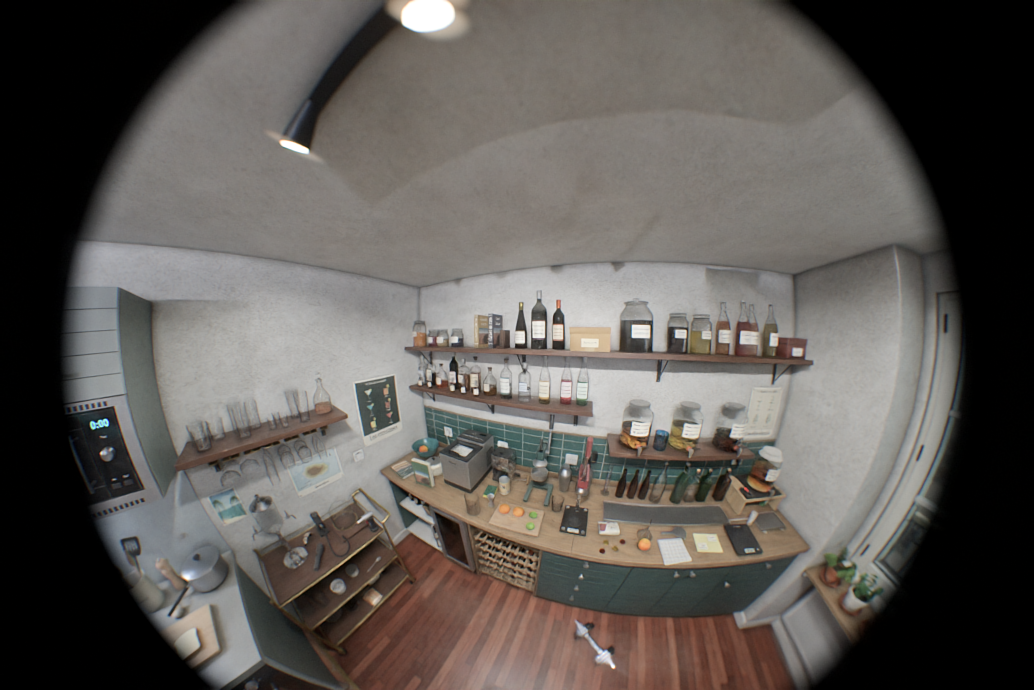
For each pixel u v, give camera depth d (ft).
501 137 0.974
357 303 3.689
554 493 3.743
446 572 3.471
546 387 3.743
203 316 1.006
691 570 1.523
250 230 1.082
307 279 2.583
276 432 1.744
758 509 1.744
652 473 3.388
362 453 3.718
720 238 1.745
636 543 2.183
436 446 5.322
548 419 4.271
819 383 1.287
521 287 4.229
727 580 1.186
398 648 1.285
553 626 2.097
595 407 3.845
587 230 2.349
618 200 1.610
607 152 1.024
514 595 2.944
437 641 1.643
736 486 2.236
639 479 3.509
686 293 2.927
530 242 2.842
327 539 1.911
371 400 4.097
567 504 3.381
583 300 3.752
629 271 3.330
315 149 0.667
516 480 4.225
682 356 2.536
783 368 2.078
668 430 3.256
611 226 2.160
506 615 2.417
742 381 2.546
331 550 1.881
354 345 3.699
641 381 3.442
